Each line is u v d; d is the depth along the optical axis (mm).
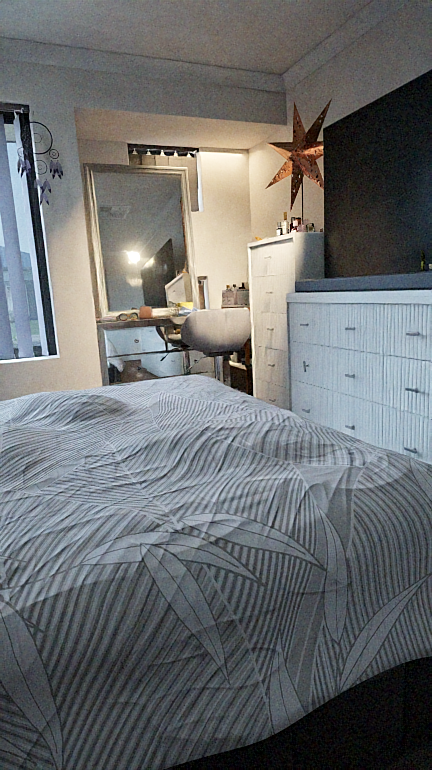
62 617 666
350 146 2478
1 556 761
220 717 746
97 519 855
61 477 1081
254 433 1188
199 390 1907
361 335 2259
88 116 3099
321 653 829
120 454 1187
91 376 3227
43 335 3107
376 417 2234
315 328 2595
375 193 2357
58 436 1343
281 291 3021
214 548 781
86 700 692
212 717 743
